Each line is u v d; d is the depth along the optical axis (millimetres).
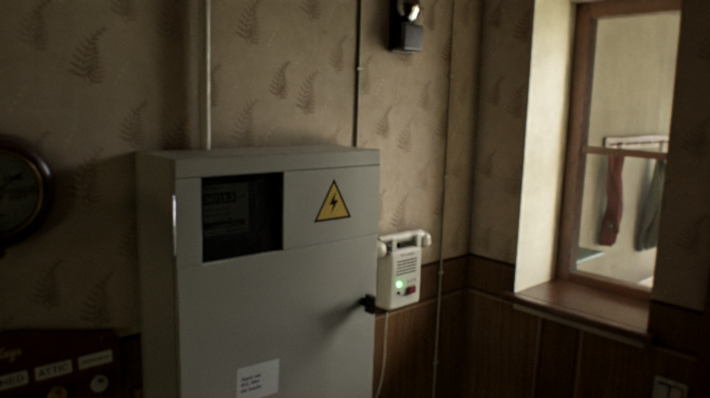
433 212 1754
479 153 1846
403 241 1621
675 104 1402
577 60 1827
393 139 1596
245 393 1159
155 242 1081
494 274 1841
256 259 1134
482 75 1812
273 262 1163
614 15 1729
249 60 1261
